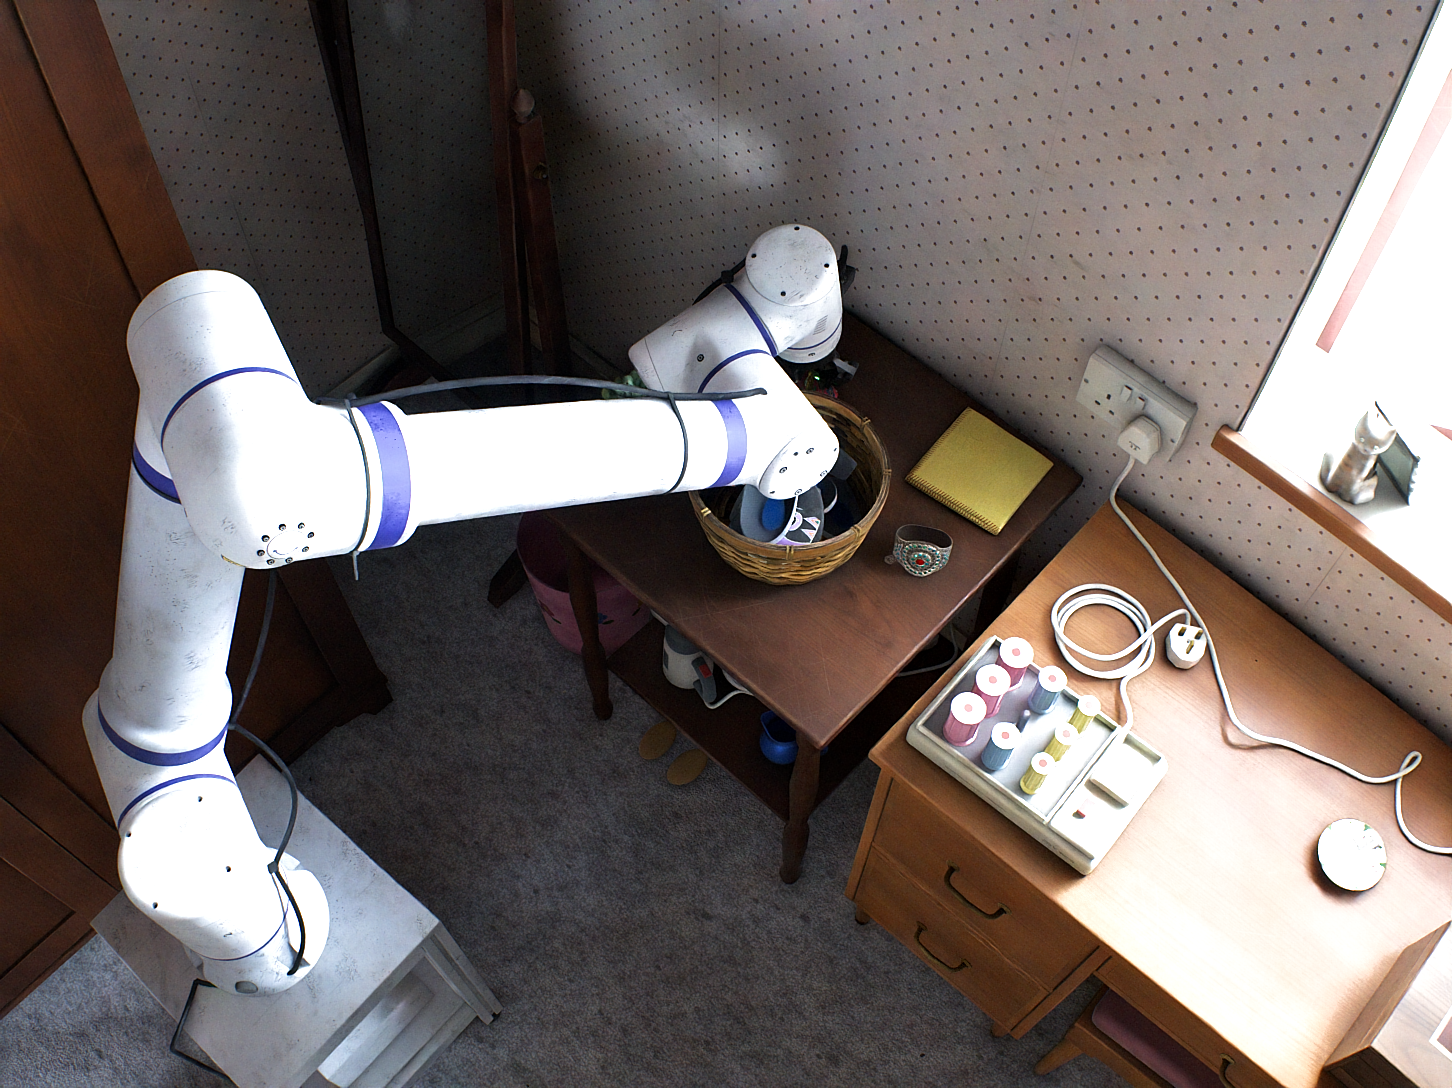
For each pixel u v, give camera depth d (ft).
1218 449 4.981
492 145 5.814
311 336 7.979
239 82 6.269
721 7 5.437
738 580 5.399
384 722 7.581
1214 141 4.108
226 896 4.289
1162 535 5.527
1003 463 5.716
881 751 4.971
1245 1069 4.514
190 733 4.445
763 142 5.894
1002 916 5.235
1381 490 4.801
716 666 7.078
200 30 5.854
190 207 6.554
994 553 5.496
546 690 7.724
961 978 6.143
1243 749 4.991
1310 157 3.861
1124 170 4.491
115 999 6.592
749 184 6.194
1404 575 4.629
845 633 5.278
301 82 6.600
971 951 5.784
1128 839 4.789
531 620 7.973
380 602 8.014
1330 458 4.759
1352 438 4.603
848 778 7.470
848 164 5.579
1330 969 4.502
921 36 4.748
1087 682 5.143
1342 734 5.028
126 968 6.694
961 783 4.905
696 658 6.738
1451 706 4.950
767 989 6.805
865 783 7.455
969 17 4.512
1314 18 3.502
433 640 7.882
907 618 5.321
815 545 5.002
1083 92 4.380
